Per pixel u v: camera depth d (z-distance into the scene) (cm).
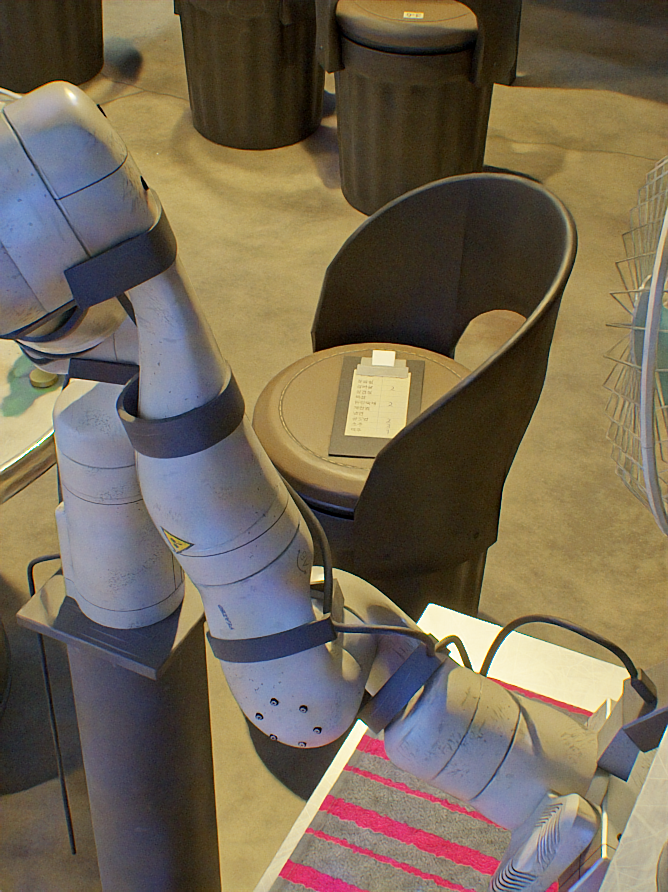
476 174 207.1
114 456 120.2
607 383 284.4
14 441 159.8
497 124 359.1
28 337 87.2
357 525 195.4
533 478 264.1
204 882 155.1
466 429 186.8
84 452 120.3
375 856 102.8
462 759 90.2
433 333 222.2
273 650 86.1
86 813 210.7
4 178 70.8
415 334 223.3
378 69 303.4
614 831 89.9
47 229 71.3
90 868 204.0
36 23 357.2
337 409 207.6
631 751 90.5
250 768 216.7
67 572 132.7
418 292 219.7
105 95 368.8
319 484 198.5
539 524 255.3
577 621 238.6
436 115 309.0
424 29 298.6
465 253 213.3
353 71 307.8
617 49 389.1
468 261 213.6
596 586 244.4
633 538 252.9
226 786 214.3
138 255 73.6
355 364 215.2
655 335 118.7
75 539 127.6
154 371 79.5
